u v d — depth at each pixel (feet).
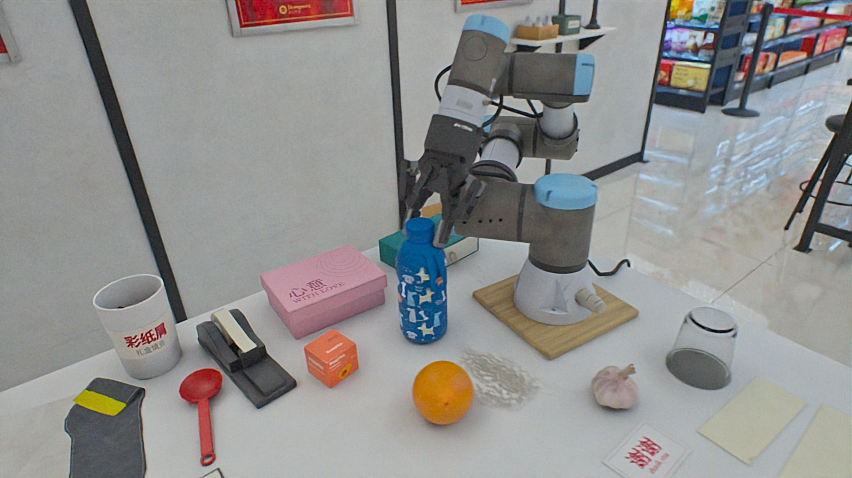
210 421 2.090
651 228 9.361
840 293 7.446
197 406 2.146
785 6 16.440
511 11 8.140
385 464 1.923
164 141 5.705
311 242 7.399
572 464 1.897
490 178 2.546
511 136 2.938
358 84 6.936
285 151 6.638
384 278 2.733
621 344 2.465
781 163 11.929
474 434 2.030
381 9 6.743
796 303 7.273
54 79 4.908
